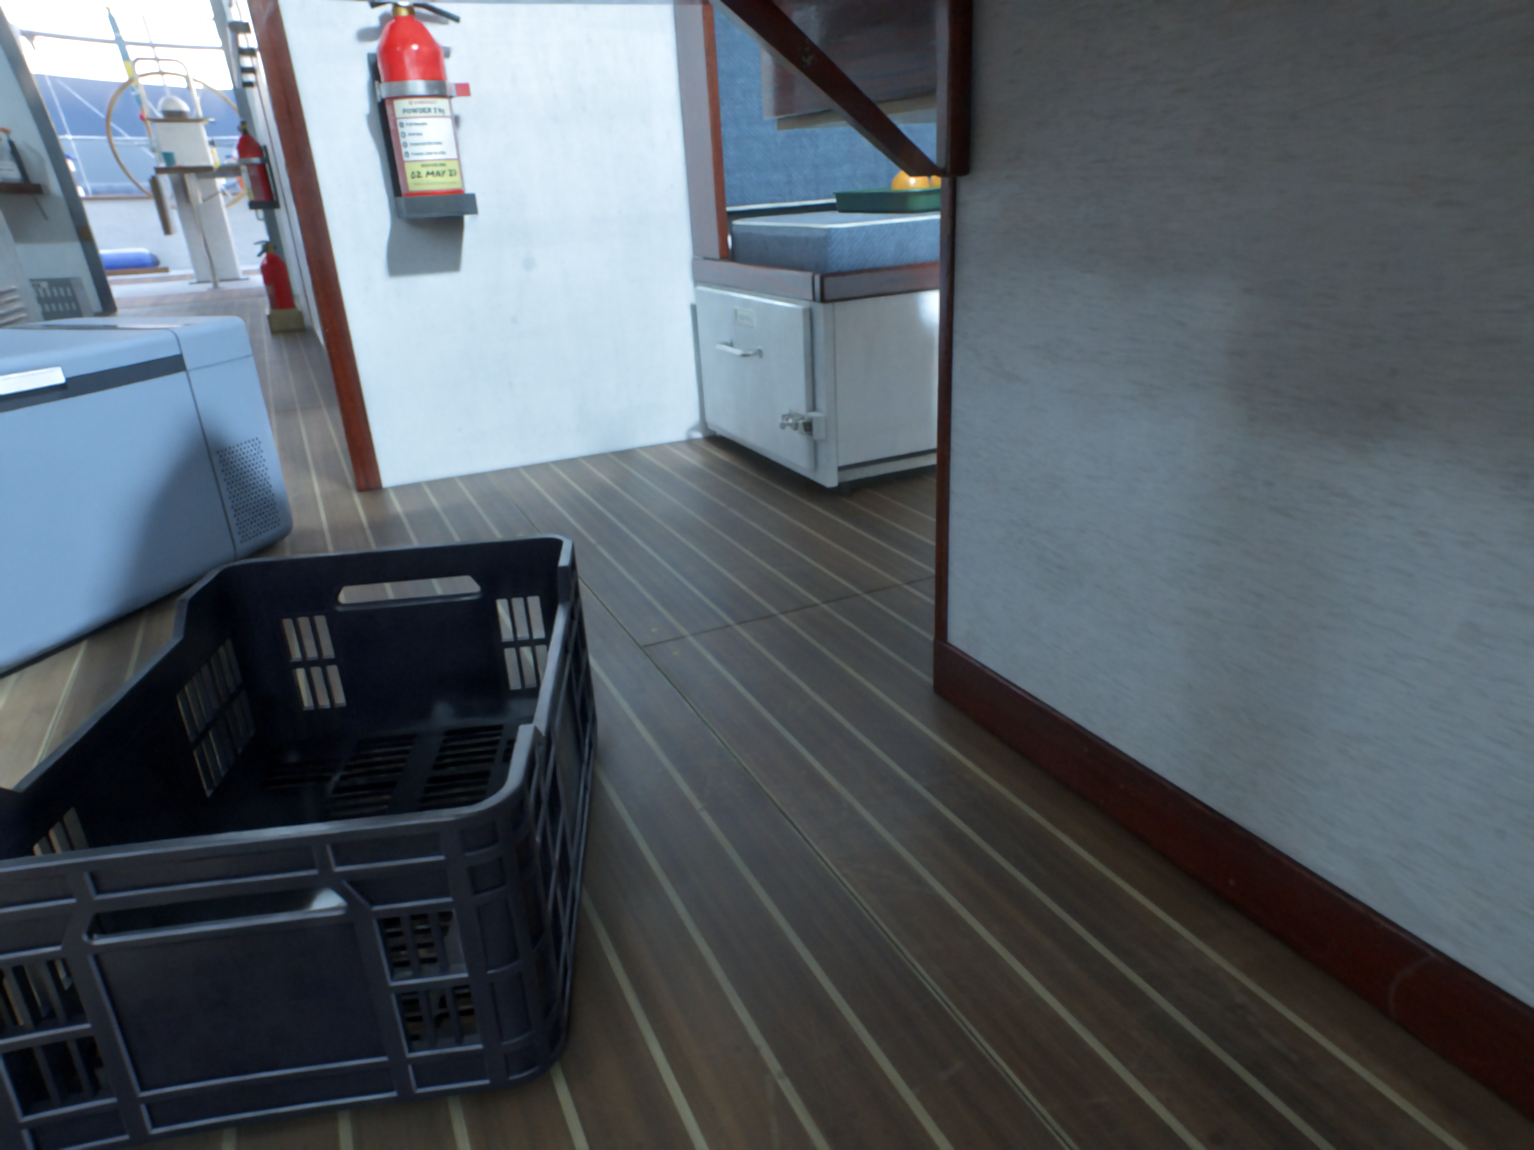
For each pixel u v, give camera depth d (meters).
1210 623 0.754
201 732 0.925
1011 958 0.754
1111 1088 0.646
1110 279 0.773
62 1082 0.627
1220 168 0.668
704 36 1.900
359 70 1.816
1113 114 0.739
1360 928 0.688
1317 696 0.684
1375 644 0.638
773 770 1.004
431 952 0.795
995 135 0.857
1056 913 0.795
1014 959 0.753
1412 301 0.575
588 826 0.936
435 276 1.974
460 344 2.033
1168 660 0.801
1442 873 0.632
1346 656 0.658
